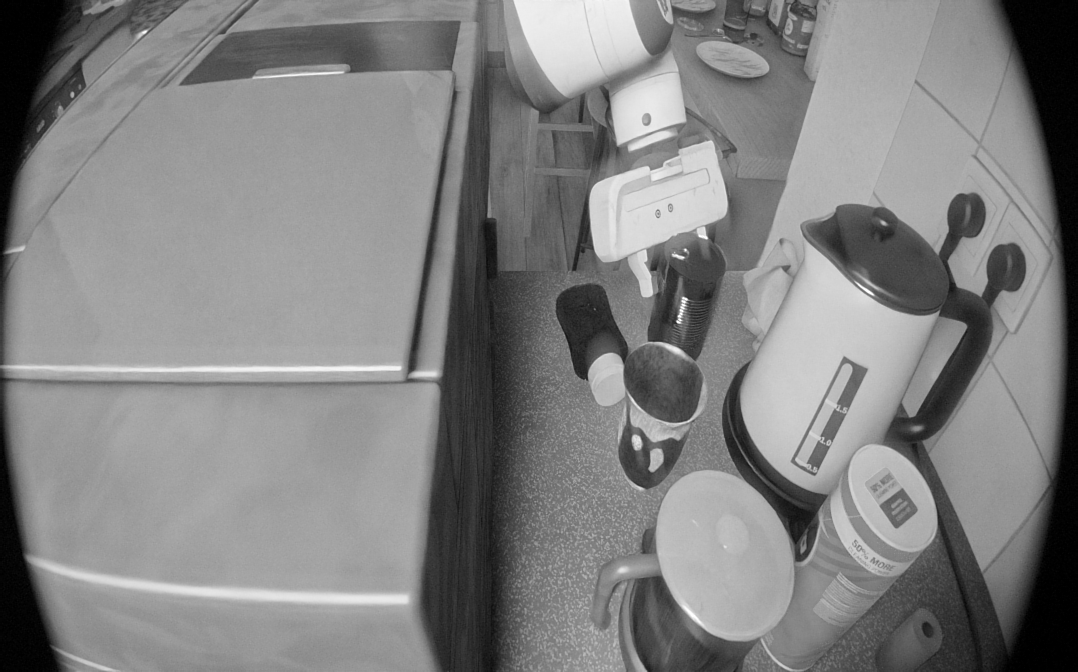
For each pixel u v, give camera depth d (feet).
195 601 0.289
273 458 0.348
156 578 0.289
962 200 1.468
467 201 0.654
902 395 1.348
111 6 5.379
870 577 0.986
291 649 0.333
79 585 0.284
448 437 0.453
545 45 1.575
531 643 1.354
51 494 0.313
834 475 1.482
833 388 1.356
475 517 0.777
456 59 0.817
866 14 2.058
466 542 0.613
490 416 1.406
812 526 1.152
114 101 0.738
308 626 0.308
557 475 1.678
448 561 0.432
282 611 0.294
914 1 1.747
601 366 1.792
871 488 0.994
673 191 1.902
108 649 0.355
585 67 1.579
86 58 4.977
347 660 0.345
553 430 1.788
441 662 0.378
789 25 4.264
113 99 0.743
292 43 0.855
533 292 2.242
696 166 1.936
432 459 0.359
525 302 2.199
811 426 1.442
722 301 2.250
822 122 2.460
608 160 6.970
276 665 0.353
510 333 2.079
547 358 2.000
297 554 0.307
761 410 1.603
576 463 1.709
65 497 0.314
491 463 1.468
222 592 0.290
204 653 0.343
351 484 0.339
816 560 1.107
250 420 0.367
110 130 0.671
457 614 0.501
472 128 0.749
